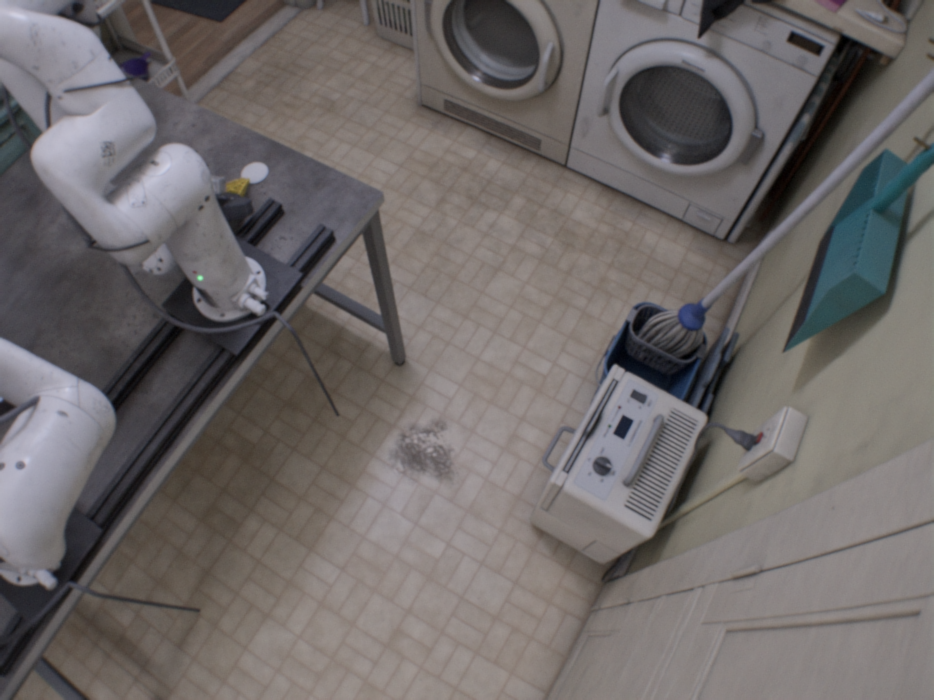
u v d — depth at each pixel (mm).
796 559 577
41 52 584
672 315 1507
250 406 1764
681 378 1675
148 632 1483
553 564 1597
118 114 665
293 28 2497
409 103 2300
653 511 1179
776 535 660
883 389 618
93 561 859
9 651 763
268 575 1563
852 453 619
